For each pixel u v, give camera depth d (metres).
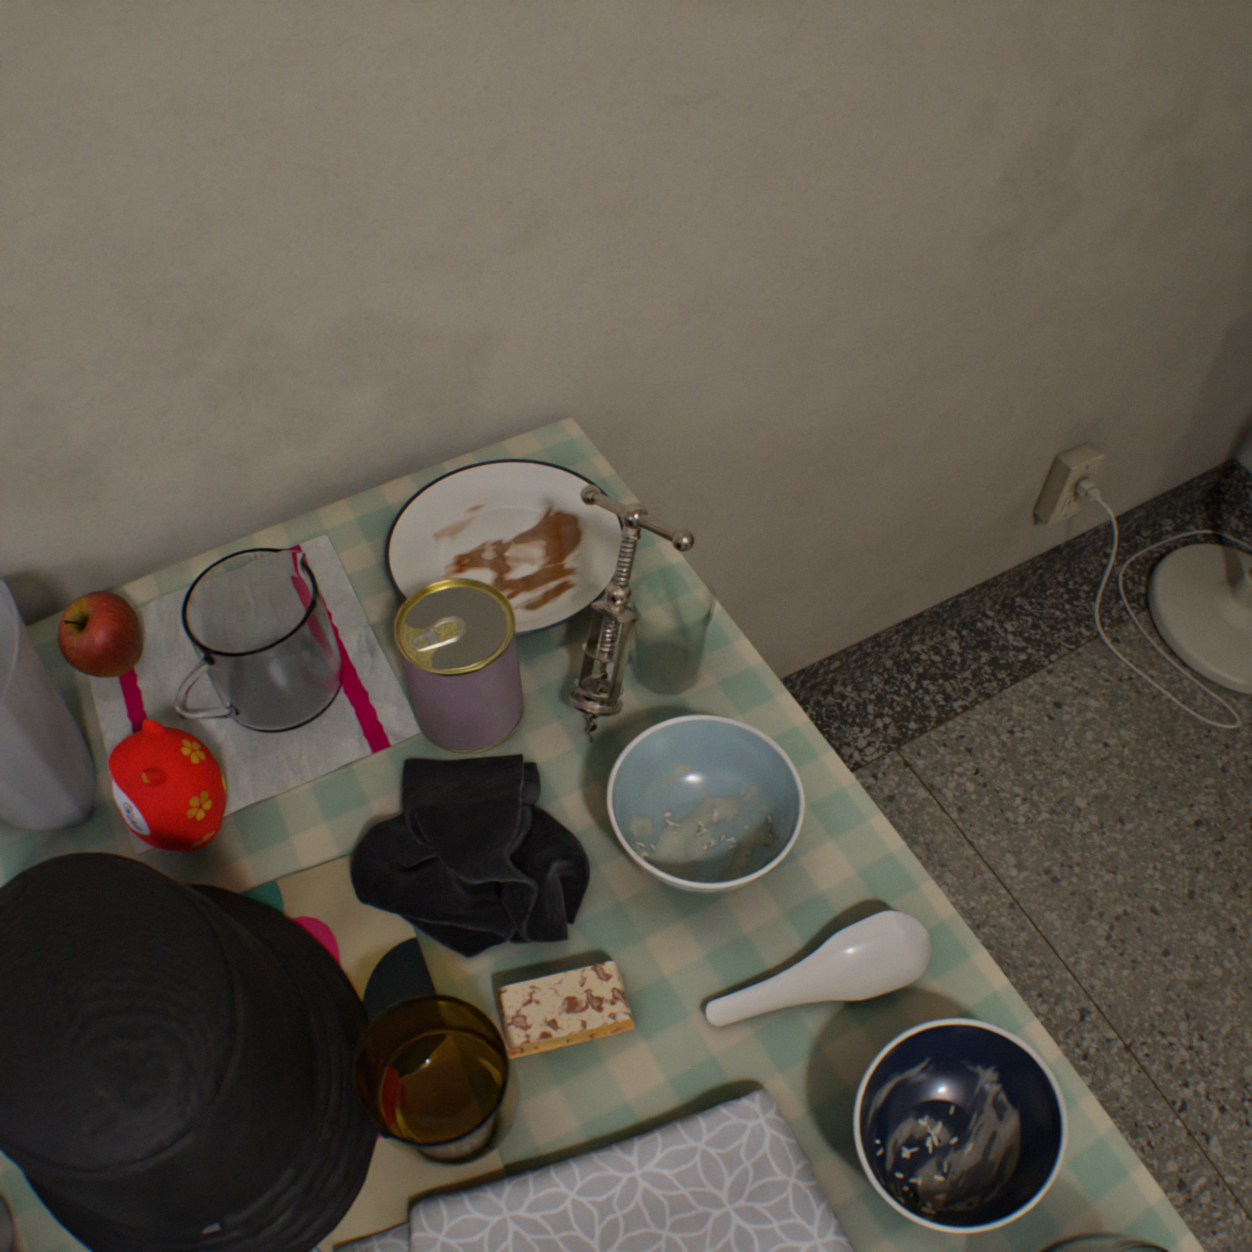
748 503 1.163
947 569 1.543
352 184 0.660
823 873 0.635
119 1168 0.388
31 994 0.414
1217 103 1.032
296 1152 0.485
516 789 0.620
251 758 0.678
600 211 0.779
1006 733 1.585
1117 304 1.245
